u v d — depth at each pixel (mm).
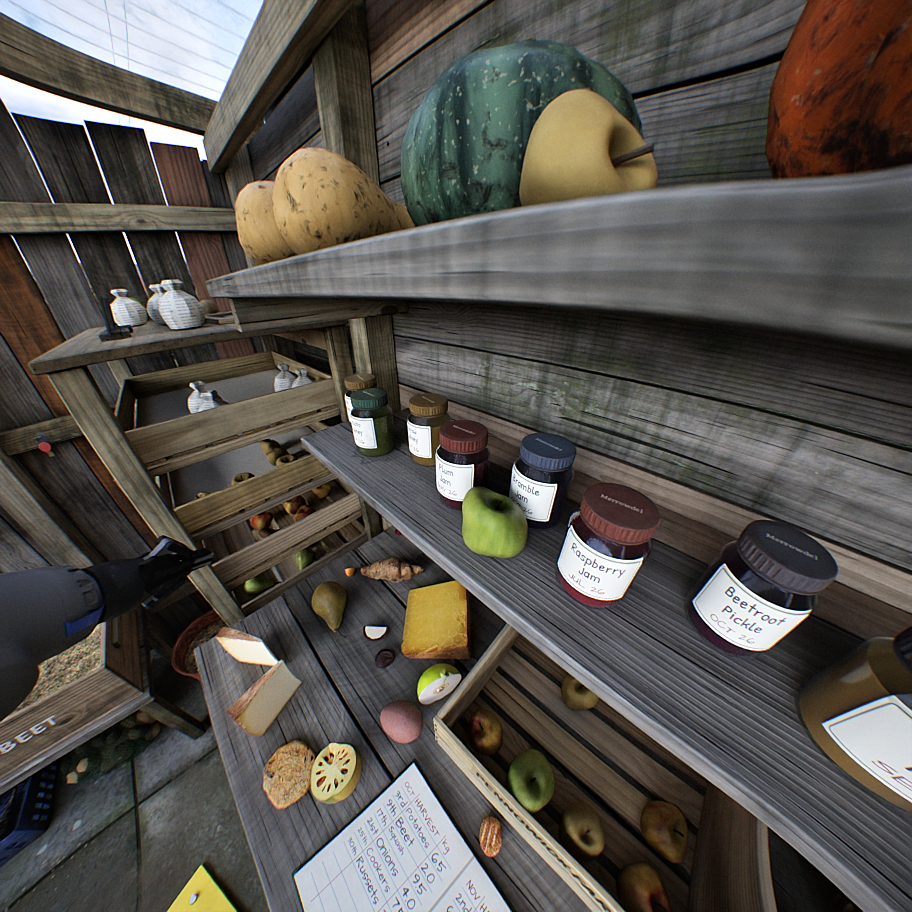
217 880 694
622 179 100
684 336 300
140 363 916
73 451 861
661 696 196
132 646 894
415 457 478
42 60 534
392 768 426
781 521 291
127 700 783
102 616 310
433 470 468
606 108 90
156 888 673
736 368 276
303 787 395
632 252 55
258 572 761
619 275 58
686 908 273
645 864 291
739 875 242
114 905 649
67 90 569
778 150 99
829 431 236
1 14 493
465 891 300
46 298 709
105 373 860
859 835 124
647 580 284
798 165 93
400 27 371
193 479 786
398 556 808
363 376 566
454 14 317
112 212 721
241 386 914
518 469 340
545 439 333
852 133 77
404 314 622
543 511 328
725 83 199
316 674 549
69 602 269
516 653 573
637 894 268
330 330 640
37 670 222
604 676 212
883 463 212
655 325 316
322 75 422
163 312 505
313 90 549
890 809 130
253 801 382
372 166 502
